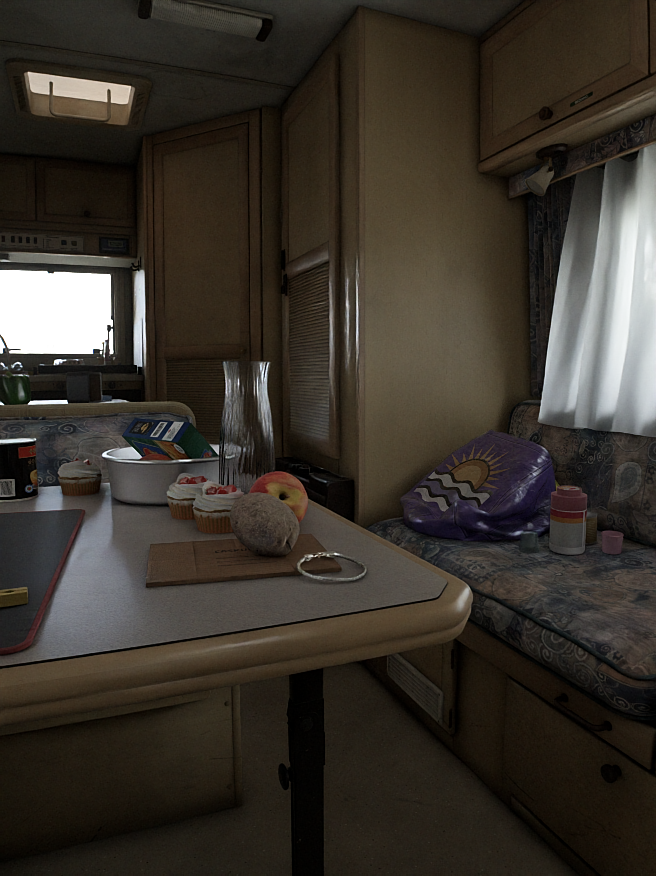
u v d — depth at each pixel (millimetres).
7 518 752
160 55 1922
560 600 1111
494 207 1886
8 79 2042
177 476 841
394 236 1759
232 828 1137
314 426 2080
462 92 1810
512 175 1870
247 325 2434
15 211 2785
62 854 1056
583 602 1101
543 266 1893
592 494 1570
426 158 1780
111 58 1926
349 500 1804
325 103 1882
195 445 870
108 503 864
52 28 1739
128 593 505
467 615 511
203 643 414
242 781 1278
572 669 966
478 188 1858
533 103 1622
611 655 924
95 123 2407
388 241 1753
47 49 1853
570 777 1005
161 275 2616
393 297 1773
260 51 1910
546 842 1086
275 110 2335
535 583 1205
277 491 684
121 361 3352
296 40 1845
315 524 744
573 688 995
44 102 2321
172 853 1069
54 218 2848
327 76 1843
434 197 1800
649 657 896
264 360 2401
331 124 1823
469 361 1894
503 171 1834
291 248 2226
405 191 1761
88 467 922
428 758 1357
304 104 2039
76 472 908
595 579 1225
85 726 1071
